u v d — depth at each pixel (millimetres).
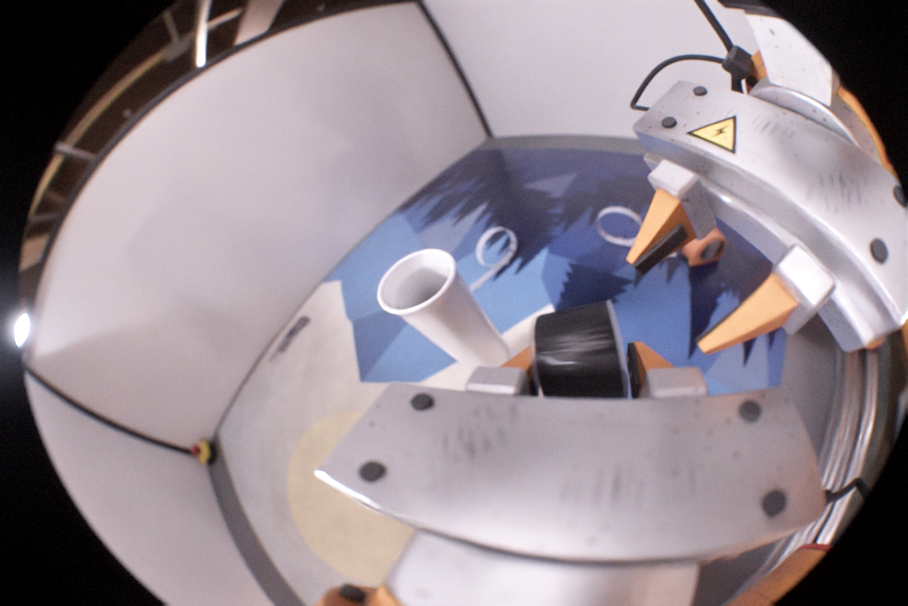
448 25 482
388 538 253
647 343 306
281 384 524
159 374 370
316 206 620
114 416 212
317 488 334
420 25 468
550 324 85
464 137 885
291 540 268
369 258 680
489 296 453
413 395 68
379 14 357
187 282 409
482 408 59
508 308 424
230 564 180
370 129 618
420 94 658
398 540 248
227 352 546
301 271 664
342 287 648
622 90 490
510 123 857
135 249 262
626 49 344
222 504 353
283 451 405
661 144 63
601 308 80
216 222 424
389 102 605
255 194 475
